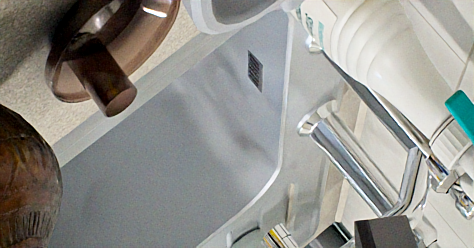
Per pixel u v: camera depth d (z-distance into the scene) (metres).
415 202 0.960
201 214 1.279
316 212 1.510
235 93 1.213
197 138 1.305
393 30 0.705
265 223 1.408
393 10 0.706
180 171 1.294
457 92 0.672
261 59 1.079
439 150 0.710
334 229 1.677
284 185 1.314
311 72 1.088
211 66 1.224
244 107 1.218
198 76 1.284
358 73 0.733
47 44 0.715
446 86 0.712
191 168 1.295
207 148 1.301
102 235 1.268
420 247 1.130
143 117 1.313
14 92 0.731
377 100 0.992
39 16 0.684
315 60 1.071
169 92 1.317
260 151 1.263
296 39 0.997
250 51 1.090
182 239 1.269
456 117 0.670
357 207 1.539
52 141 0.821
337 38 0.720
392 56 0.708
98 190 1.284
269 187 1.279
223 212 1.280
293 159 1.261
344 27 0.708
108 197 1.282
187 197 1.285
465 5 0.970
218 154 1.296
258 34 1.043
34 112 0.770
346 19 0.706
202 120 1.303
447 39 1.034
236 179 1.289
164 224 1.274
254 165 1.278
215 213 1.280
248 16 0.510
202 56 0.885
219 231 1.275
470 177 0.726
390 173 1.357
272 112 1.150
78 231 1.269
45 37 0.707
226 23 0.499
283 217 1.446
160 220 1.275
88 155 1.297
